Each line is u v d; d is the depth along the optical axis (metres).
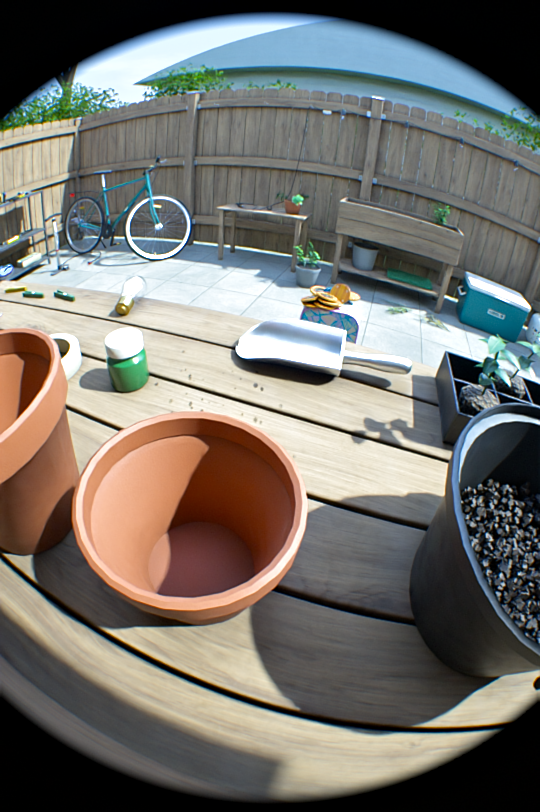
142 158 2.996
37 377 0.247
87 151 3.028
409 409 0.404
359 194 2.710
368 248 2.832
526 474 0.261
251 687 0.181
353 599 0.236
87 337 0.470
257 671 0.191
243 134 2.611
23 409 0.266
